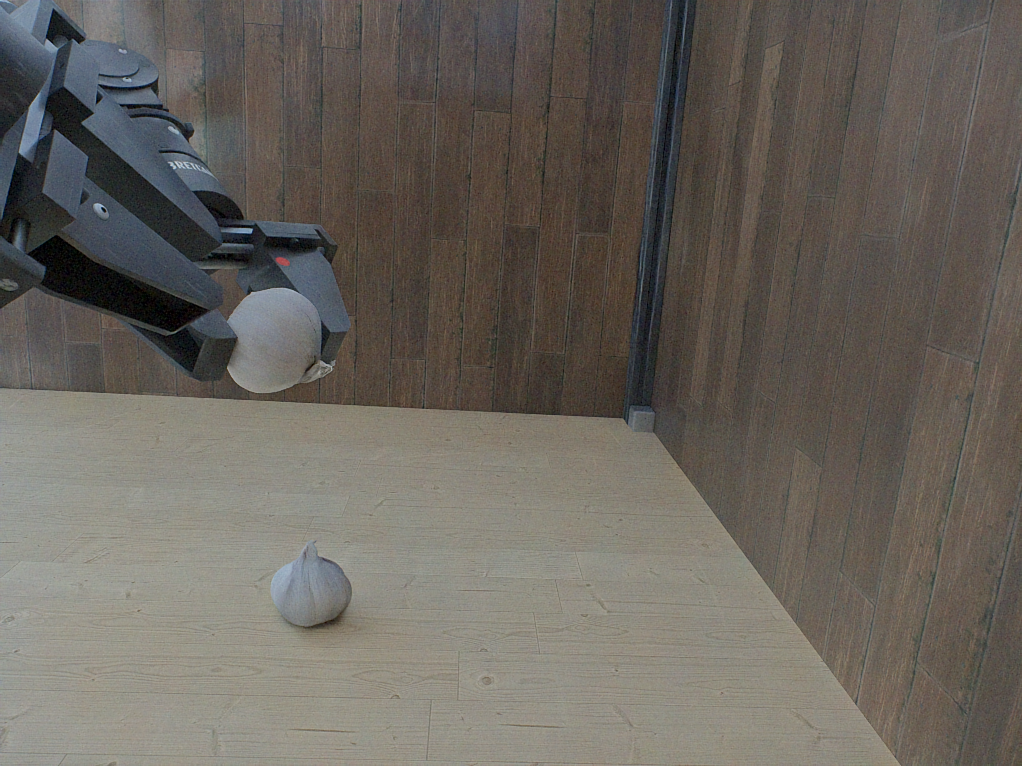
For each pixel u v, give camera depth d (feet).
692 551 2.174
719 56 2.631
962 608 1.240
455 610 1.790
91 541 1.998
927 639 1.326
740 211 2.349
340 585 1.673
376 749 1.337
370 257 3.205
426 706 1.455
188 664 1.531
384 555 2.030
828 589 1.682
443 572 1.962
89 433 2.787
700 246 2.735
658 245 3.180
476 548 2.104
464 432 3.086
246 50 2.993
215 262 1.329
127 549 1.969
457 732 1.392
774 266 2.068
